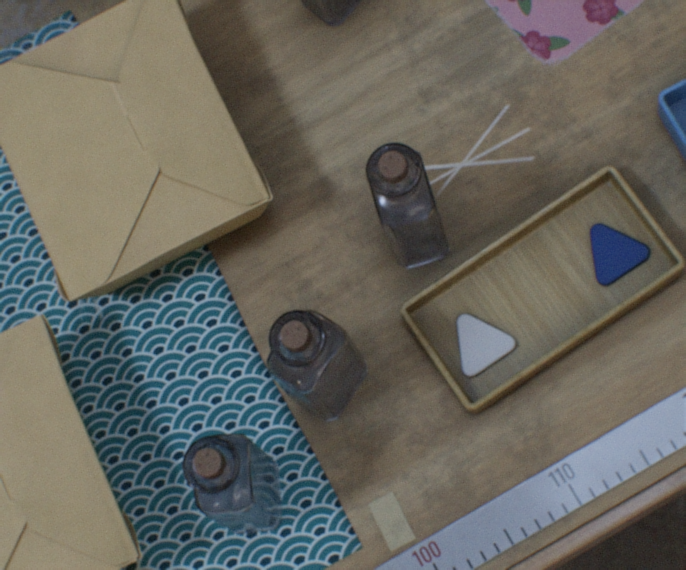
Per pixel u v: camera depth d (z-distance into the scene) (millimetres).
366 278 1189
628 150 1186
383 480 1154
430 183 1200
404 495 1149
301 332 1038
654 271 1159
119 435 1186
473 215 1190
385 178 1058
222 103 1169
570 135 1194
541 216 1164
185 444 1178
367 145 1213
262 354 1186
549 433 1146
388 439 1160
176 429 1181
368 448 1160
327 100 1225
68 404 1132
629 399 1144
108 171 1166
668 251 1153
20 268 1226
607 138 1190
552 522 1131
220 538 1159
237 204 1149
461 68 1217
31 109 1186
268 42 1242
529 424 1149
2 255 1230
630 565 1903
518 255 1175
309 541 1150
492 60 1216
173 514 1167
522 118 1202
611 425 1142
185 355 1193
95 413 1192
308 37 1239
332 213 1204
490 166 1197
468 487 1145
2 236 1233
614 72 1201
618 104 1195
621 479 1131
